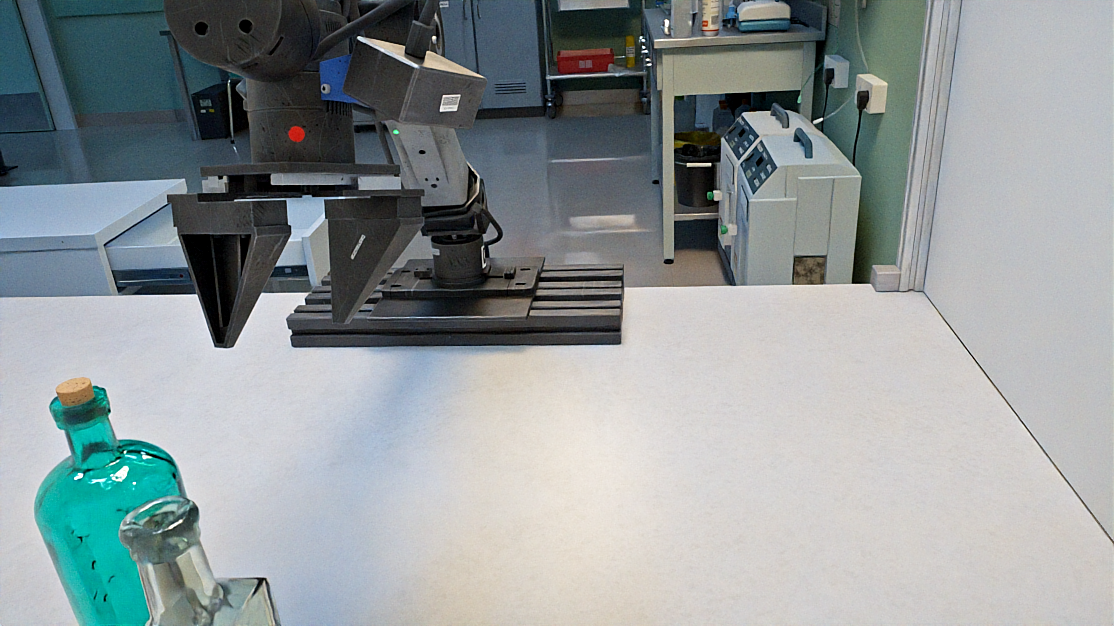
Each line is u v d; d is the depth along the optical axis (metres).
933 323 0.983
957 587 0.600
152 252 1.761
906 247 1.043
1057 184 0.712
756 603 0.596
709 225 3.654
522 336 0.982
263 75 0.449
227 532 0.701
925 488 0.704
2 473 0.800
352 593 0.627
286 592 0.632
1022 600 0.585
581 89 6.294
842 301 1.052
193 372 0.971
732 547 0.651
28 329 1.110
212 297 0.499
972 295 0.904
